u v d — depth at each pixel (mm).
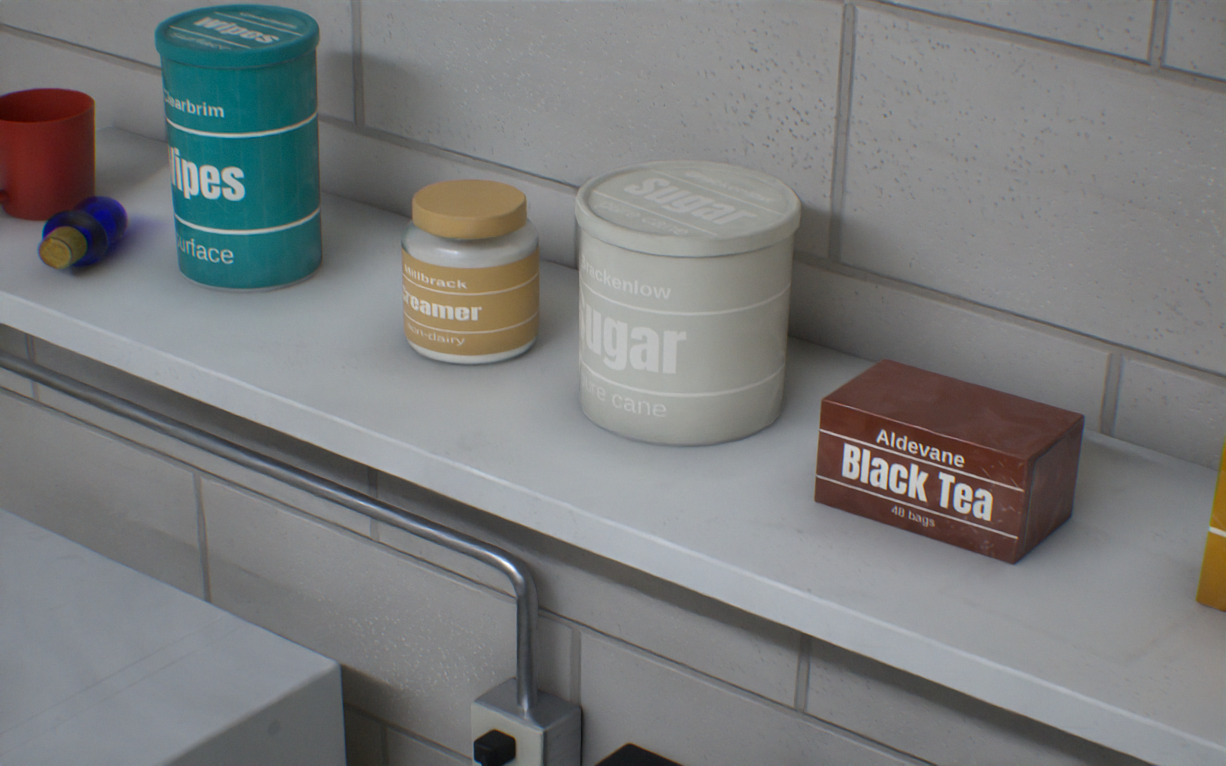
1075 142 1482
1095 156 1478
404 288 1630
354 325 1686
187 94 1658
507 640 1997
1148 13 1415
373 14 1794
